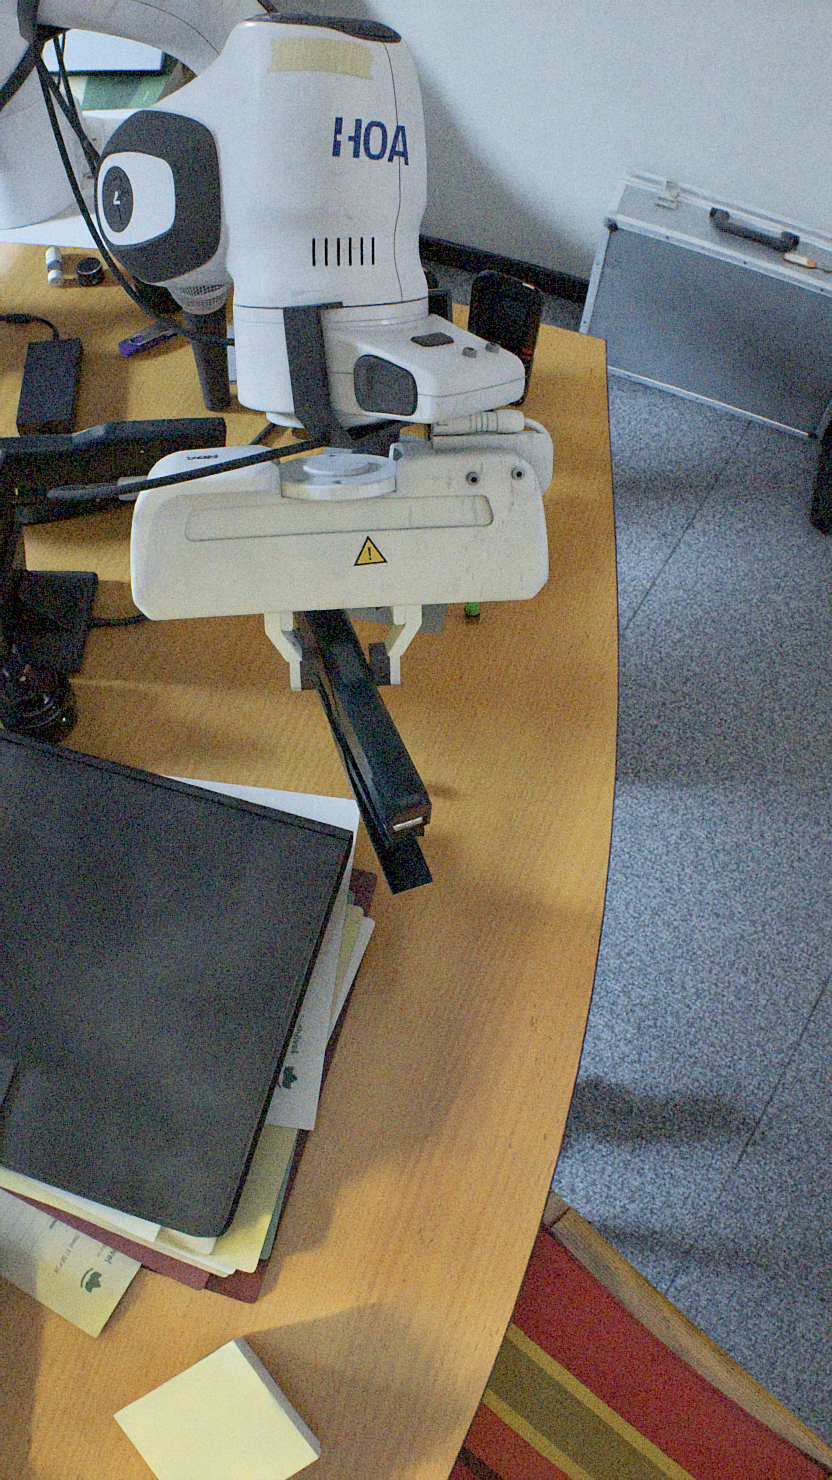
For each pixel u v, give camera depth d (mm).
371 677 556
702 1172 1346
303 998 655
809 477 1822
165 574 516
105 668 783
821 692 1644
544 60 1549
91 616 801
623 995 1443
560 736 773
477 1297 617
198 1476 523
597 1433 785
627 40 1466
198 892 645
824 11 1300
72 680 779
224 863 652
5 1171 615
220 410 884
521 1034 686
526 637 805
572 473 870
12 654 772
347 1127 658
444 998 694
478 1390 593
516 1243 631
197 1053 606
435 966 702
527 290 781
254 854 655
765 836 1543
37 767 674
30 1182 605
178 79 1530
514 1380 808
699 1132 1368
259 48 399
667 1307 873
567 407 900
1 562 721
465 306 947
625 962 1462
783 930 1485
